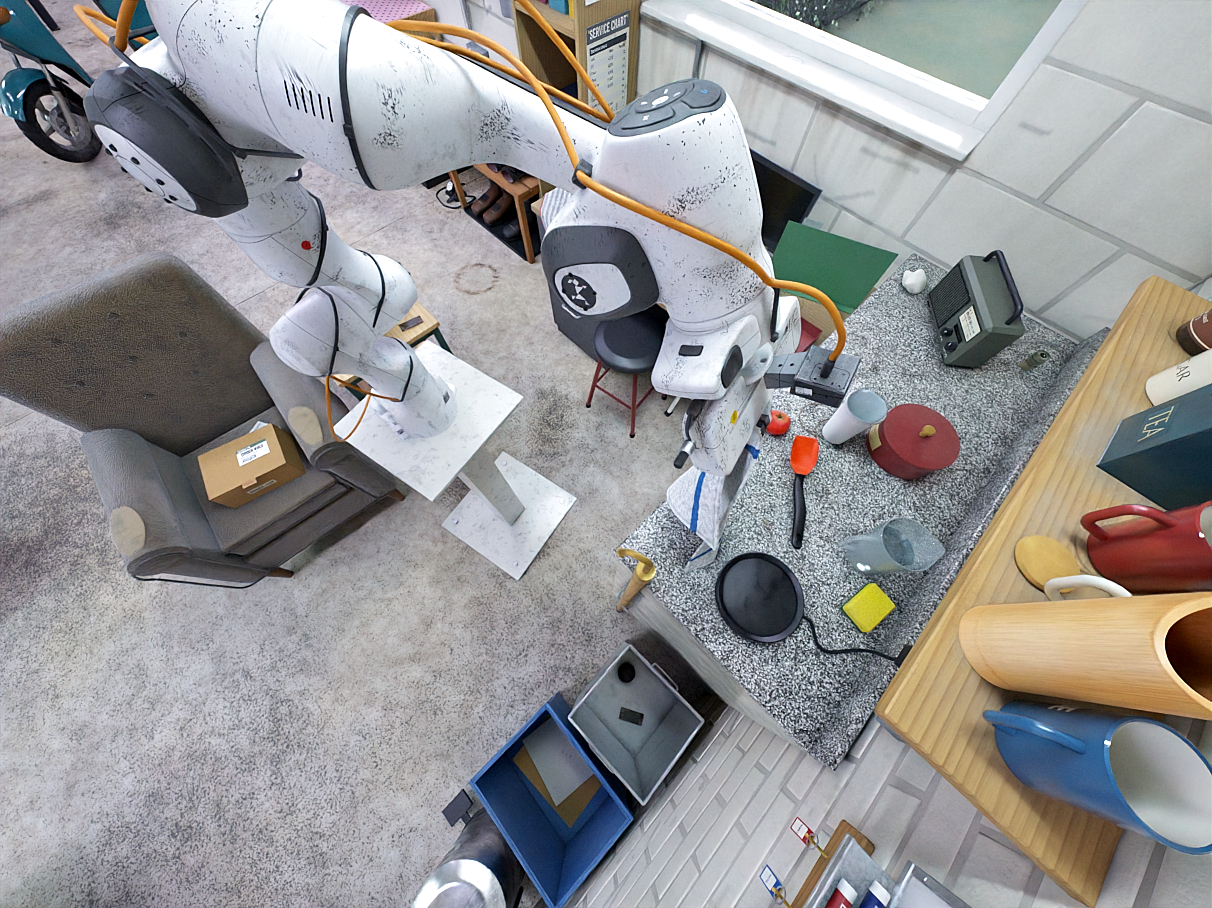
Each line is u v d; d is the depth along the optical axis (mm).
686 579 841
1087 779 297
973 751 368
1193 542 361
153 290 1175
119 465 1251
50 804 1370
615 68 1464
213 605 1637
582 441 1972
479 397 1002
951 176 1100
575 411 2042
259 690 1517
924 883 425
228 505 1359
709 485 565
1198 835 277
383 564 1715
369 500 1644
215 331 1328
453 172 2438
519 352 2189
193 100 311
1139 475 464
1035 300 1140
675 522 892
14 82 2359
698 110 216
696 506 619
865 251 1200
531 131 343
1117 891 326
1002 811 350
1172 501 457
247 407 1536
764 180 1352
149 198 2660
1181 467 432
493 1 1831
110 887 1287
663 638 1355
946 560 832
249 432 1508
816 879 531
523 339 2226
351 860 1323
